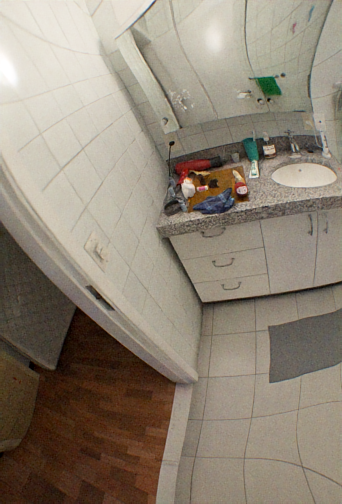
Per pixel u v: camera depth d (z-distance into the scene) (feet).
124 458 3.657
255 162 3.939
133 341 3.199
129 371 5.407
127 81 3.501
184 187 3.858
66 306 7.119
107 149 2.932
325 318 4.329
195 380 4.595
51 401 5.330
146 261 3.543
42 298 6.404
